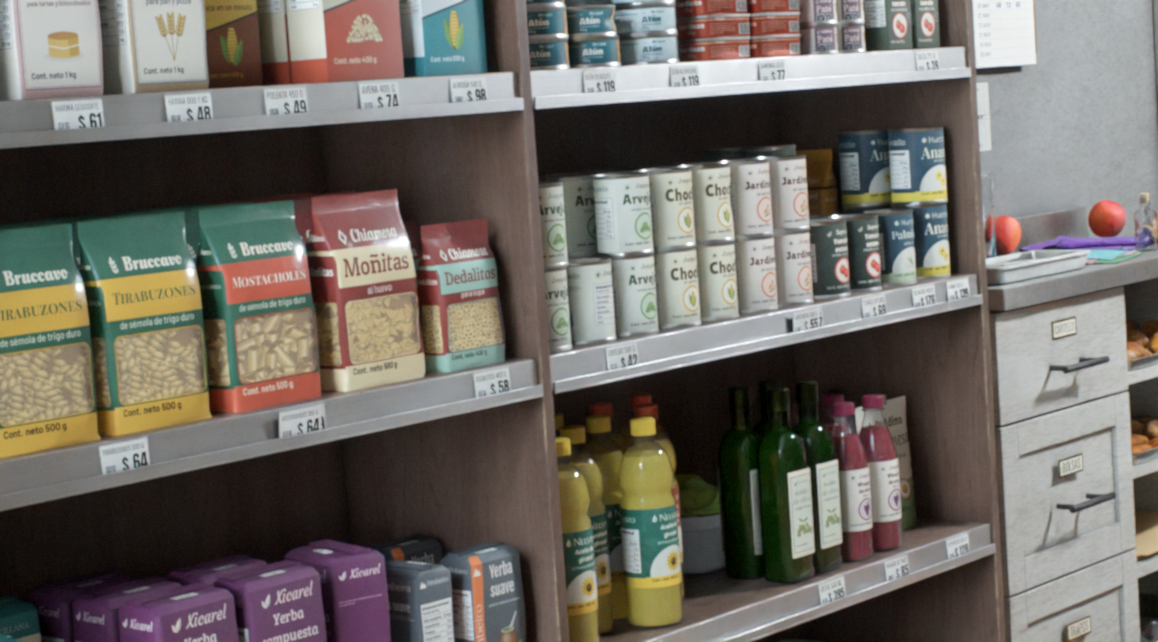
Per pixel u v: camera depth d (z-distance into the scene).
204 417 2.492
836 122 3.747
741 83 3.144
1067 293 3.810
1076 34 4.564
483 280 2.813
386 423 2.653
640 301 3.037
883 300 3.414
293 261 2.592
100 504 2.799
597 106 3.475
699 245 3.159
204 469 2.919
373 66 2.669
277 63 2.667
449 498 2.978
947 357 3.661
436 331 2.775
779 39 3.254
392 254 2.704
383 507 3.059
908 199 3.558
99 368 2.417
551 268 2.904
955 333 3.646
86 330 2.374
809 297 3.311
